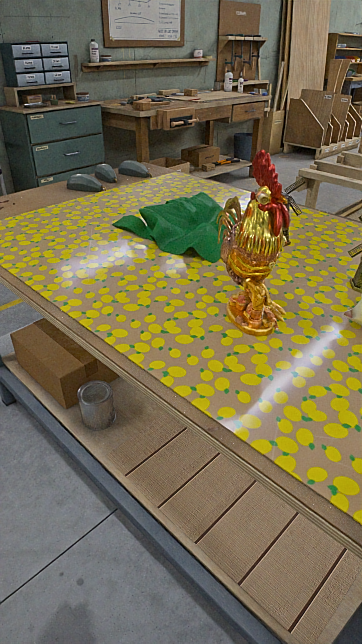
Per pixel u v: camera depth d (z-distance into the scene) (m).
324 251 1.010
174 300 0.821
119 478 1.158
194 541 1.008
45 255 0.990
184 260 0.966
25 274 0.911
